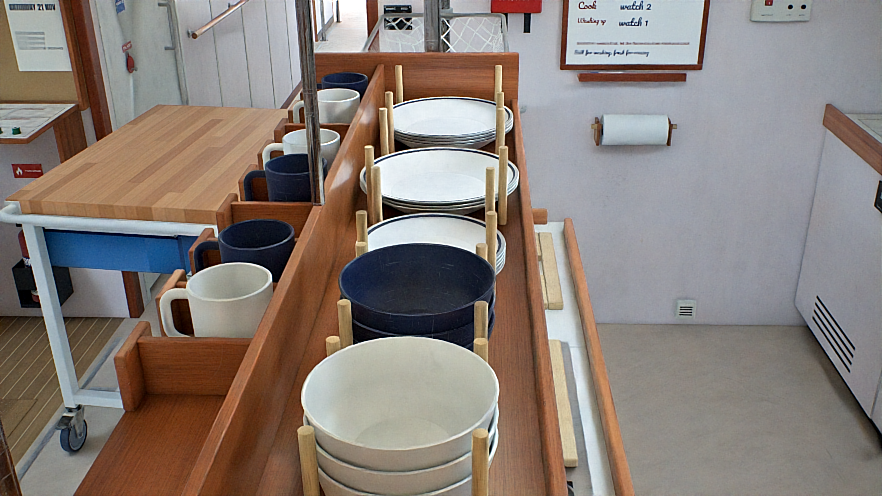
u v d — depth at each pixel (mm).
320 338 935
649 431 2988
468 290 882
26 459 2885
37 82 3287
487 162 1335
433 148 1372
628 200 3408
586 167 3357
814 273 3352
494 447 667
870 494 2695
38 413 3115
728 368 3333
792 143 3283
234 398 664
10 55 3247
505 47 1720
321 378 695
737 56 3152
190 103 4370
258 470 722
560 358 1709
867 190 2899
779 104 3222
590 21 3106
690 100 3229
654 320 3633
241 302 825
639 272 3540
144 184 2664
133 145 3001
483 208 1254
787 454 2871
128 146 2992
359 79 1592
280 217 1126
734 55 3151
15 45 3229
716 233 3453
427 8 1594
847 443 2919
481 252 880
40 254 2637
